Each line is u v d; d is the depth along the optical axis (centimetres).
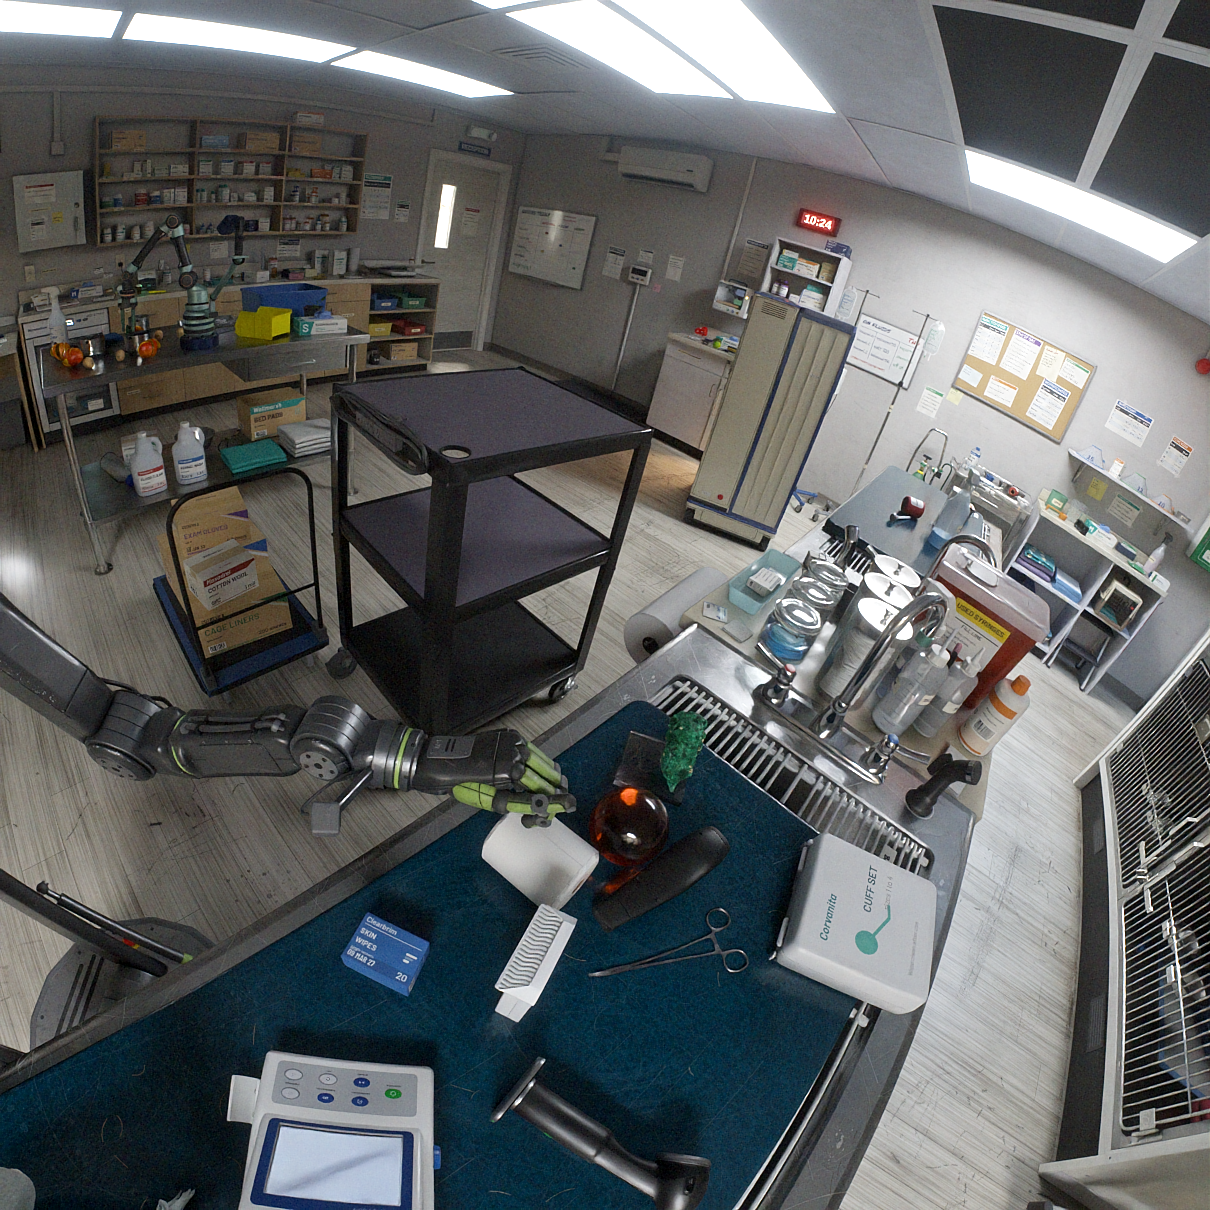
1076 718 256.9
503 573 145.2
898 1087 100.8
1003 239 258.7
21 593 176.4
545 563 152.9
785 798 72.7
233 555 162.1
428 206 458.3
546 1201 28.8
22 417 286.0
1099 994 109.4
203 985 36.9
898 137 200.5
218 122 272.6
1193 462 217.9
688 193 395.9
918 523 171.6
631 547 304.0
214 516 168.4
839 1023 44.2
